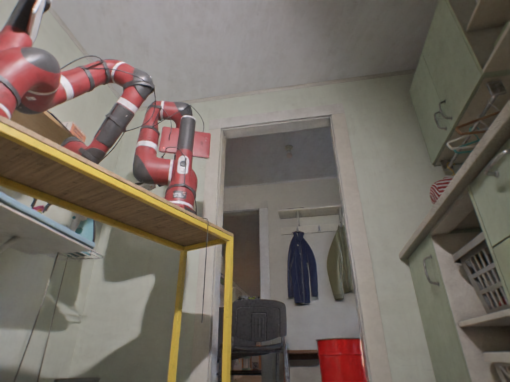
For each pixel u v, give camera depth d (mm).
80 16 2123
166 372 1857
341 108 2492
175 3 2054
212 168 2446
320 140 3374
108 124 1356
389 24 2199
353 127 2413
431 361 1631
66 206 1164
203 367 1818
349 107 2506
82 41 2290
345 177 2212
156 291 2094
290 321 3352
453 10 1655
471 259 1250
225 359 1272
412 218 2017
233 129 2618
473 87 1534
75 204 1198
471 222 1400
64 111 2119
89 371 1935
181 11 2103
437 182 1958
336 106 2509
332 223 3764
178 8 2084
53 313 1829
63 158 895
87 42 2298
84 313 2111
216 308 2034
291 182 4112
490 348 1246
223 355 1283
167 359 1888
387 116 2404
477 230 1456
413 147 2246
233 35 2266
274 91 2720
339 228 3632
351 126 2420
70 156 917
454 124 1764
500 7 1463
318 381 3059
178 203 1420
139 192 1103
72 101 2204
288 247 3725
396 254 1934
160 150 1616
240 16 2139
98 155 1364
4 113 886
